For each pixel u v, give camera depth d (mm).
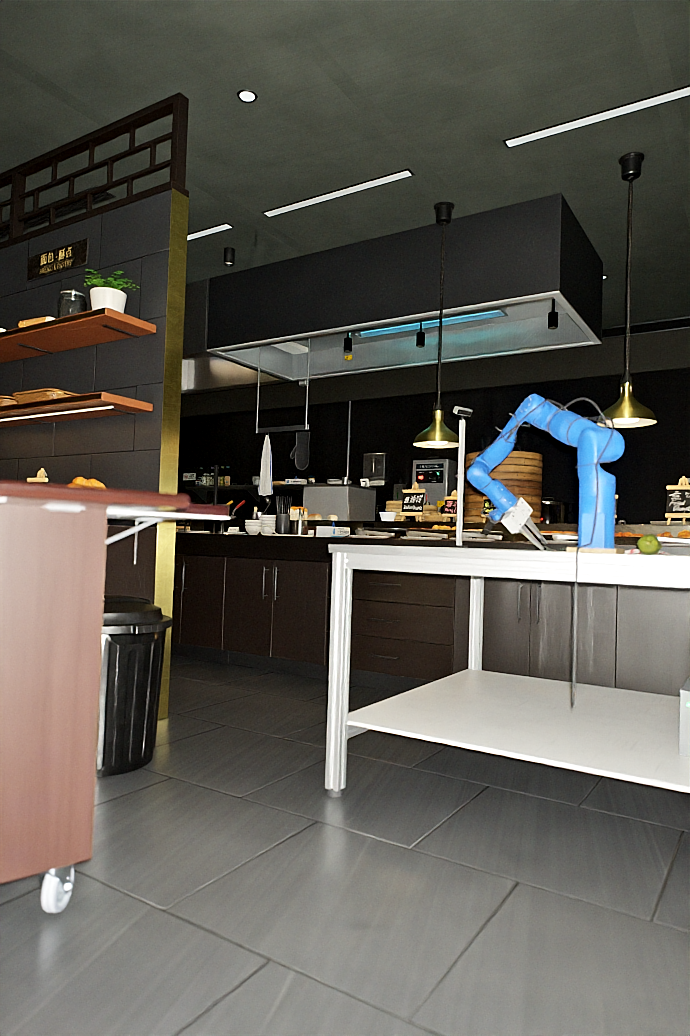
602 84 2993
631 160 3505
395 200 4064
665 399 6000
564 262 3979
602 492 1835
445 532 3900
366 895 1602
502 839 1934
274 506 8282
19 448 3649
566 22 2648
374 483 7545
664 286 5242
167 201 3118
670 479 5950
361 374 7647
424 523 4327
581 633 3224
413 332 5496
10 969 1289
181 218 3149
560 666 3270
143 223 3199
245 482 8546
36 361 3603
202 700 3466
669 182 3767
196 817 2015
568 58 2841
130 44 2844
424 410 7256
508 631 3413
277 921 1480
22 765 1361
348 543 3924
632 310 5787
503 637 3426
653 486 6020
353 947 1395
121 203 3282
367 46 2811
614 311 5825
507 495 2453
